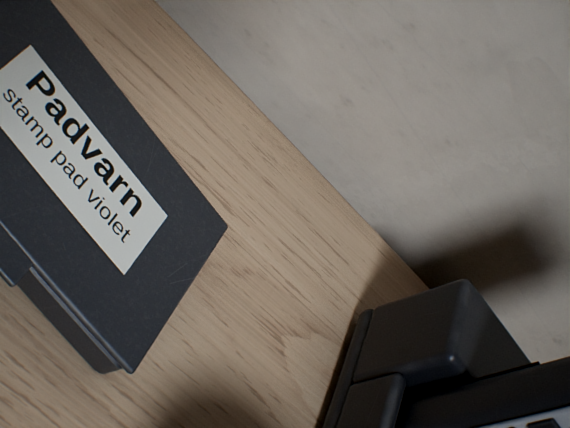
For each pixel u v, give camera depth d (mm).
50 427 241
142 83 317
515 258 421
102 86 277
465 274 438
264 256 339
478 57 342
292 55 364
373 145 390
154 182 282
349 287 375
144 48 324
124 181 271
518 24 326
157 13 336
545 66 337
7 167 238
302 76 371
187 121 330
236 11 354
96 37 306
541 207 393
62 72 266
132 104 310
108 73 305
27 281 244
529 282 432
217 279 314
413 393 325
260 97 385
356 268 384
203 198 297
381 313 355
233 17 356
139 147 282
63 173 253
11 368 237
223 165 337
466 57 344
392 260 408
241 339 314
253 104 365
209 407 291
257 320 324
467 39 337
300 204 367
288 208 360
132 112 284
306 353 339
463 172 389
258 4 349
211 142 336
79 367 256
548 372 280
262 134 363
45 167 249
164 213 280
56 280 240
